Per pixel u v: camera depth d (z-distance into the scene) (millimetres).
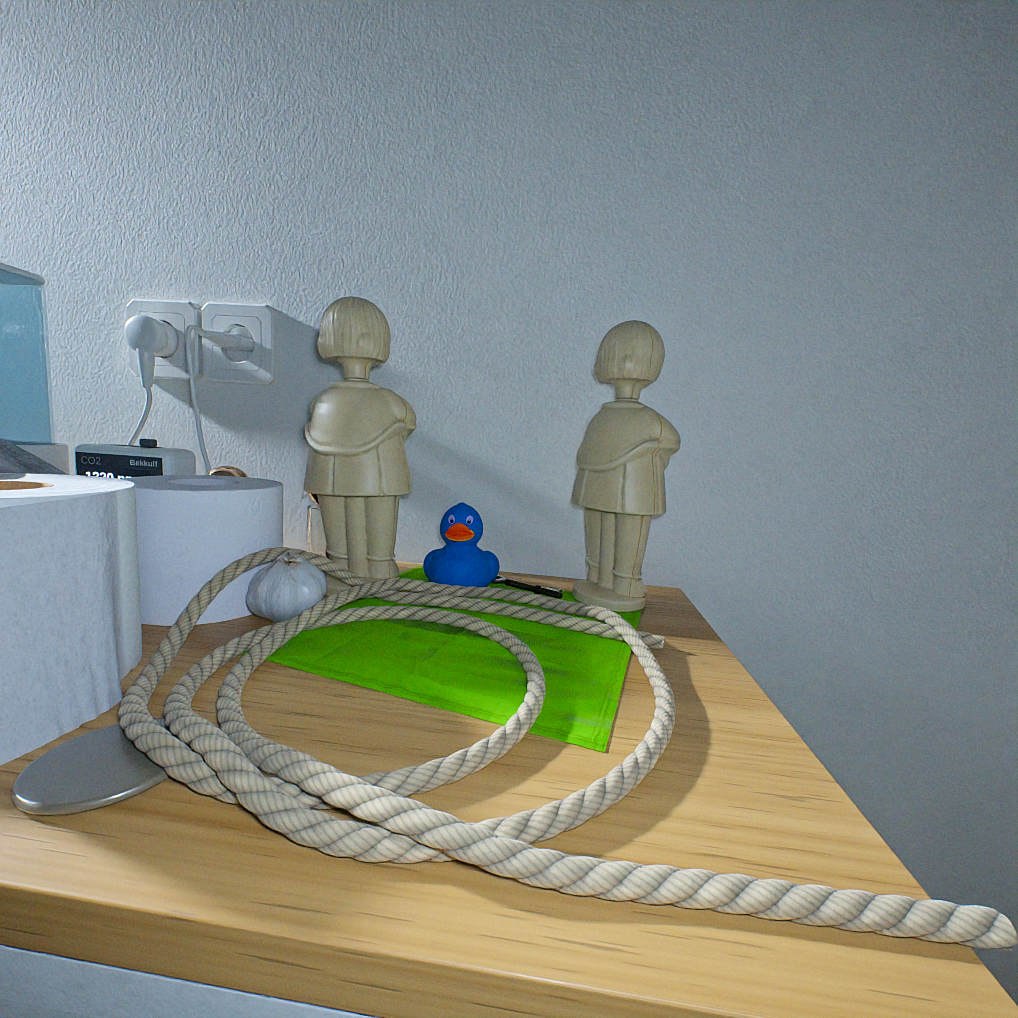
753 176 450
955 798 507
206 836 164
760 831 183
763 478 485
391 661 296
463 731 233
